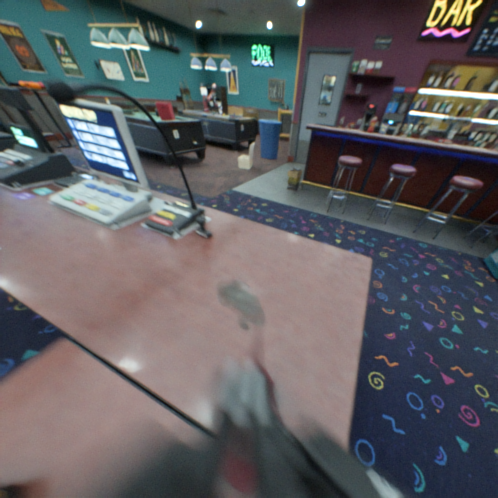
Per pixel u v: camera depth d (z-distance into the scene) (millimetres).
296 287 540
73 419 291
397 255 2336
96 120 633
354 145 2928
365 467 53
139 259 569
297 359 389
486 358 1414
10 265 508
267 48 6691
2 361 1125
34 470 251
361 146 2900
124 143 643
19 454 260
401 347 1420
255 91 7708
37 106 4504
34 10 4022
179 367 359
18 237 595
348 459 55
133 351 373
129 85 5873
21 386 316
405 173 2399
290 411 323
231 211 2823
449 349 1442
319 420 317
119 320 418
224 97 8169
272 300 497
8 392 309
